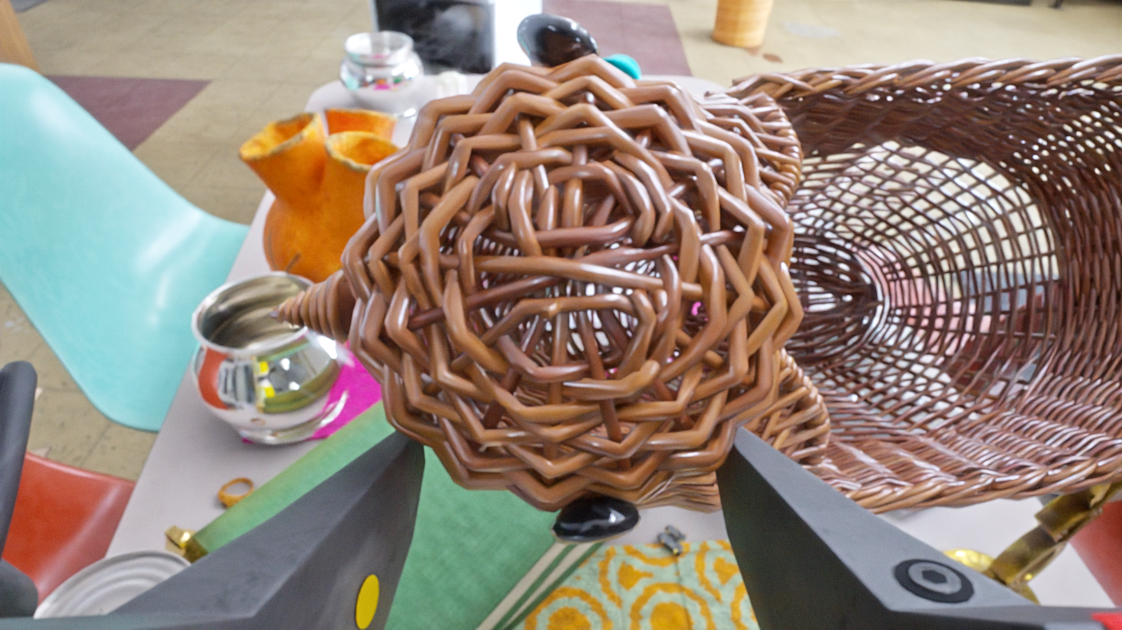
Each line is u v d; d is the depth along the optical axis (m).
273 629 0.073
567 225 0.083
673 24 3.686
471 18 2.299
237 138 2.416
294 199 0.471
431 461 0.374
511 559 0.330
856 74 0.188
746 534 0.107
